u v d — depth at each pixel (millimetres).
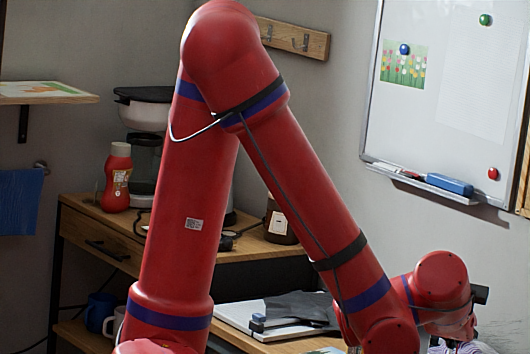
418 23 3133
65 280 3787
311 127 3468
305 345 2979
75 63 3635
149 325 2385
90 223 3506
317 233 2232
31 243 3686
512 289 2960
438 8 3080
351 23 3331
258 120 2174
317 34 3408
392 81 3210
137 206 3562
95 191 3564
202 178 2337
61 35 3585
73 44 3616
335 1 3373
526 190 2901
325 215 2226
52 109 3625
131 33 3725
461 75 3035
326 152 3427
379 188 3281
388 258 3268
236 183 3725
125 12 3695
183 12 3818
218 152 2334
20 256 3673
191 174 2335
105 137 3756
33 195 3557
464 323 2527
